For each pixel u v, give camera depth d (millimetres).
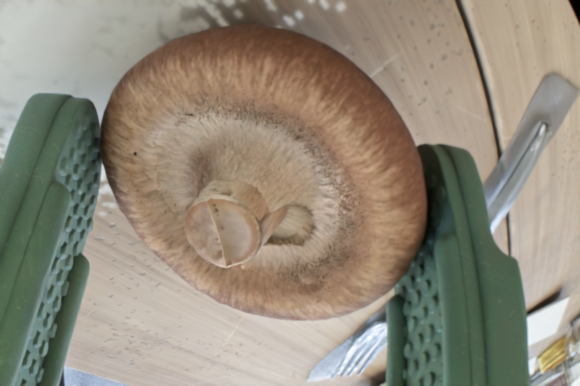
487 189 126
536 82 87
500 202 121
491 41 81
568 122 96
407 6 79
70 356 204
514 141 107
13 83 98
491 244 55
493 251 54
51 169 75
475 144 110
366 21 84
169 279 159
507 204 120
